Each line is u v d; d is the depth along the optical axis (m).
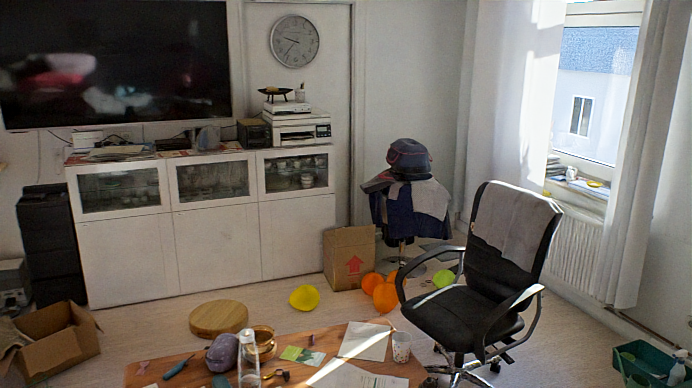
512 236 2.459
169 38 3.340
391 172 3.853
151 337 3.152
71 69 3.209
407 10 4.070
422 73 4.284
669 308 2.891
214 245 3.606
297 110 3.609
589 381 2.763
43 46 3.106
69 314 3.141
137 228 3.376
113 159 3.245
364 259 3.681
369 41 4.032
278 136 3.580
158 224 3.418
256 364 2.195
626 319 3.166
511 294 2.516
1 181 3.396
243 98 3.795
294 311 3.444
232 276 3.727
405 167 3.583
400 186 3.621
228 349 2.139
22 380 2.720
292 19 3.783
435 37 4.228
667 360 2.798
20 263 3.447
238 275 3.742
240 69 3.728
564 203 3.463
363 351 2.283
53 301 3.399
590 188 3.297
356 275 3.704
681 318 2.829
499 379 2.777
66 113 3.299
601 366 2.886
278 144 3.597
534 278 2.434
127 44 3.266
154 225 3.411
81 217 3.230
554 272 3.543
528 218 2.407
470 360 2.936
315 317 3.373
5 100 3.148
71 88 3.252
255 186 3.585
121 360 2.932
